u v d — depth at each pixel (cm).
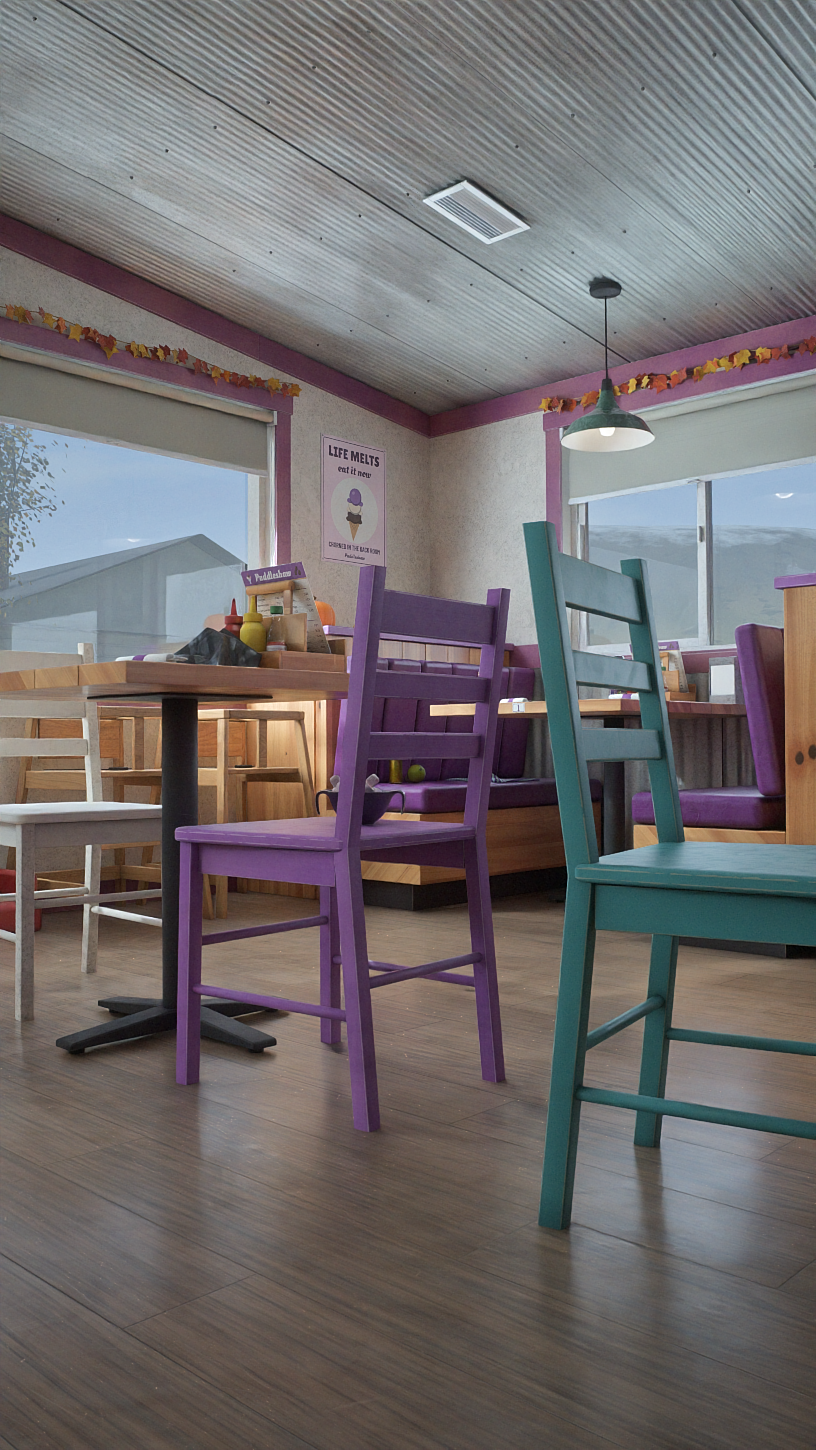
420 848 218.5
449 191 371.7
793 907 129.2
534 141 345.3
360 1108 180.8
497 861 449.0
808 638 318.1
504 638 208.9
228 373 480.1
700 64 304.5
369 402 541.9
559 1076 142.8
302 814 461.2
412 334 484.5
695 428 475.3
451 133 343.8
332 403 527.2
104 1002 260.5
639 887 138.5
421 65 314.5
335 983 234.7
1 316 408.0
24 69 326.5
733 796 334.9
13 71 327.6
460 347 492.9
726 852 154.5
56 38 312.5
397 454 557.7
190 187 383.9
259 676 213.7
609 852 425.4
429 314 464.4
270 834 192.7
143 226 411.7
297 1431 99.8
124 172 377.0
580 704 370.8
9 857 398.8
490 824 446.3
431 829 200.9
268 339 497.8
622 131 335.9
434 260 420.0
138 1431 99.7
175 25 305.1
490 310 456.9
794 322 441.8
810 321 437.4
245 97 334.6
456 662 508.9
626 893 139.3
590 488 510.6
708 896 134.2
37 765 418.5
